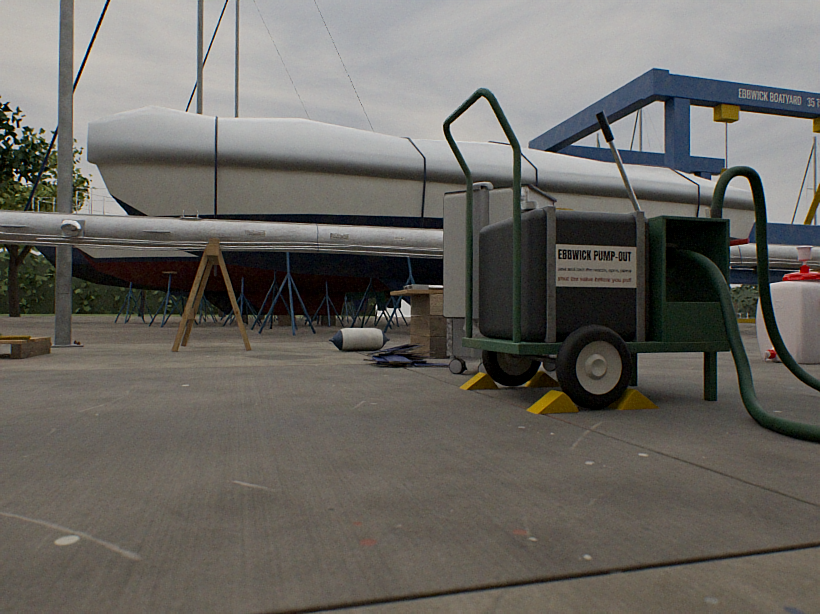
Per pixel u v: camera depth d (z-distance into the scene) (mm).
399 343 5891
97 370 3001
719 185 2152
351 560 699
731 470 1112
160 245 4795
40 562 690
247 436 1403
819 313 3539
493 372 2321
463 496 947
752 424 1582
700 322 1986
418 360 3591
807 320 3519
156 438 1376
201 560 697
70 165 5134
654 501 925
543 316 1841
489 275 2144
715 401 2002
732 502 921
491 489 985
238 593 616
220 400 1982
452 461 1172
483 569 676
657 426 1548
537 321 1841
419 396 2097
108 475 1061
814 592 623
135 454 1220
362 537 771
